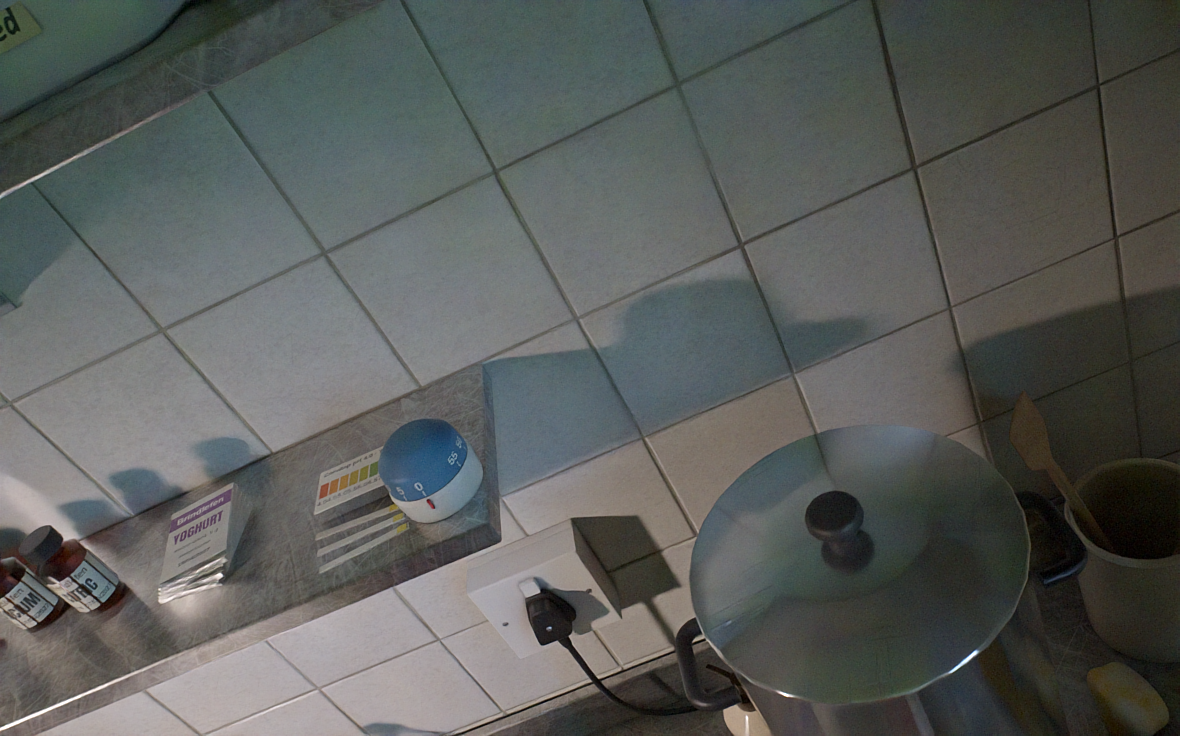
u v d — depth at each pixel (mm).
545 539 934
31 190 690
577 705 1076
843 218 787
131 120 453
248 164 699
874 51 708
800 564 661
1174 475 879
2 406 792
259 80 665
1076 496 872
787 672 616
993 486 657
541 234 761
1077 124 764
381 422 816
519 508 928
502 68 681
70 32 478
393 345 805
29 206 697
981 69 727
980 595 599
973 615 592
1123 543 970
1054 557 1030
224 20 448
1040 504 704
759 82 711
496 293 787
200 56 440
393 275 766
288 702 1054
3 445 813
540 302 798
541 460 897
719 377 866
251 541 764
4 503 848
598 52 683
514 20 663
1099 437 971
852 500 649
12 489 841
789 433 916
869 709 598
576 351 830
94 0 471
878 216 790
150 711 1033
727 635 656
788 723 657
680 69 698
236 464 856
